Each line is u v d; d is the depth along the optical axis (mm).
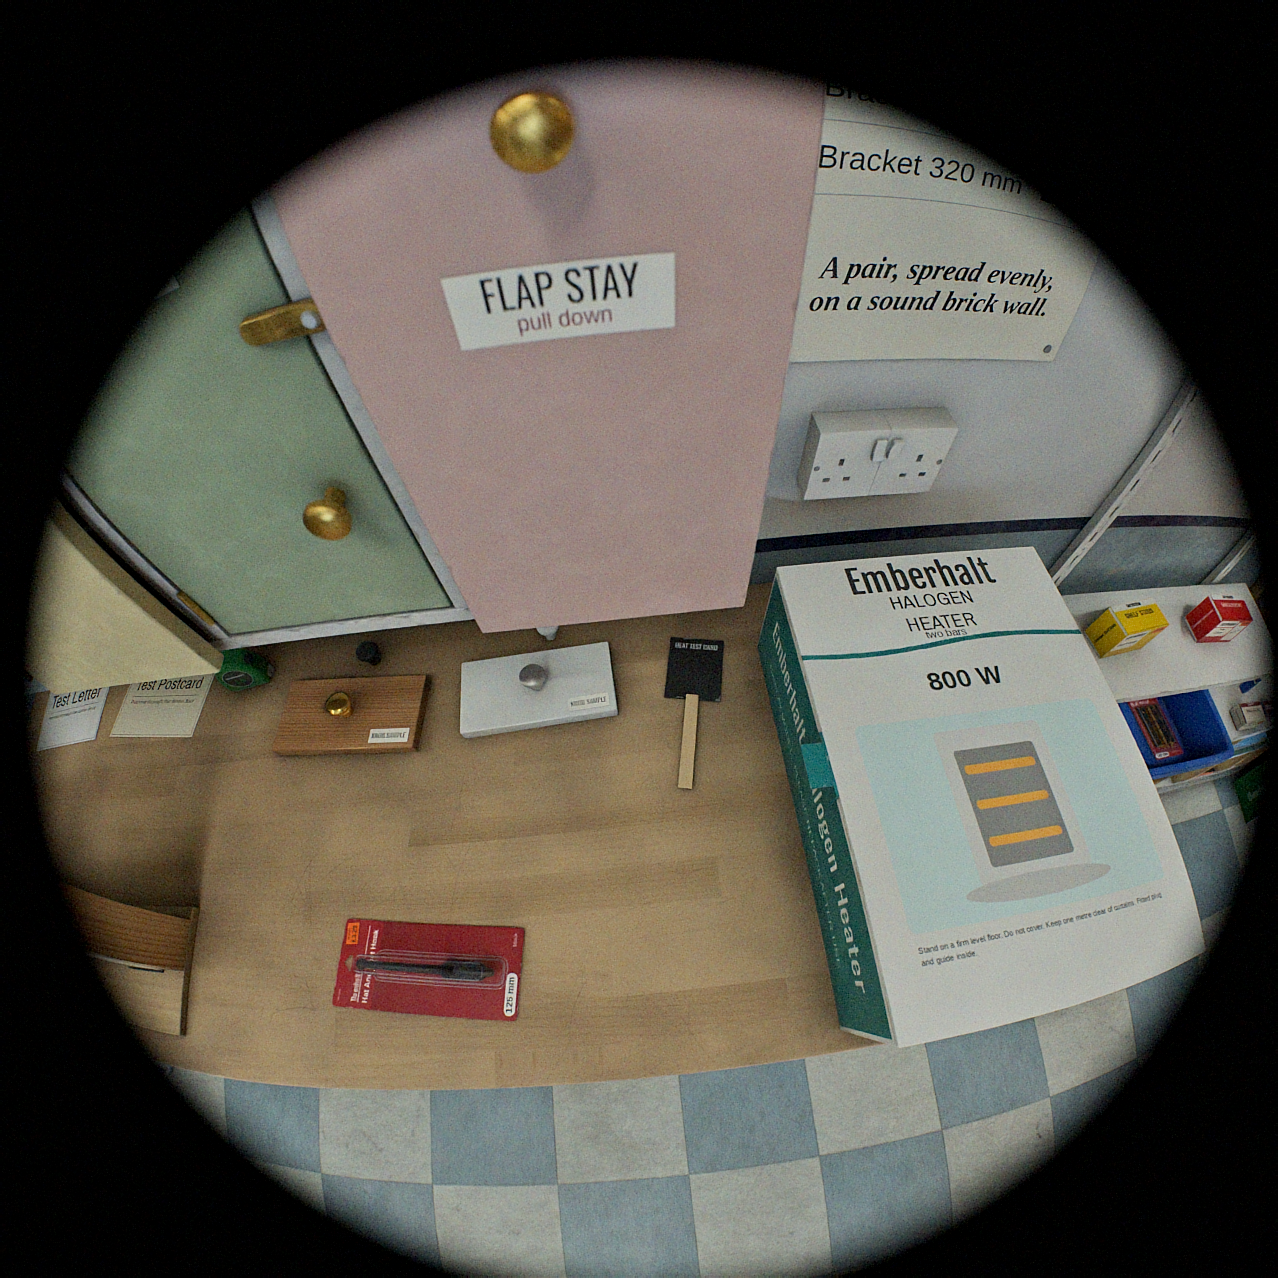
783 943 532
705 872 570
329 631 400
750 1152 1111
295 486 284
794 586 555
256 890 572
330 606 377
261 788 632
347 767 643
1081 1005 1204
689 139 157
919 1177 1053
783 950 529
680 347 226
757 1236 1018
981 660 504
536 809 610
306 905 564
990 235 372
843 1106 1147
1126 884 397
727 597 386
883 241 381
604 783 621
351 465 278
